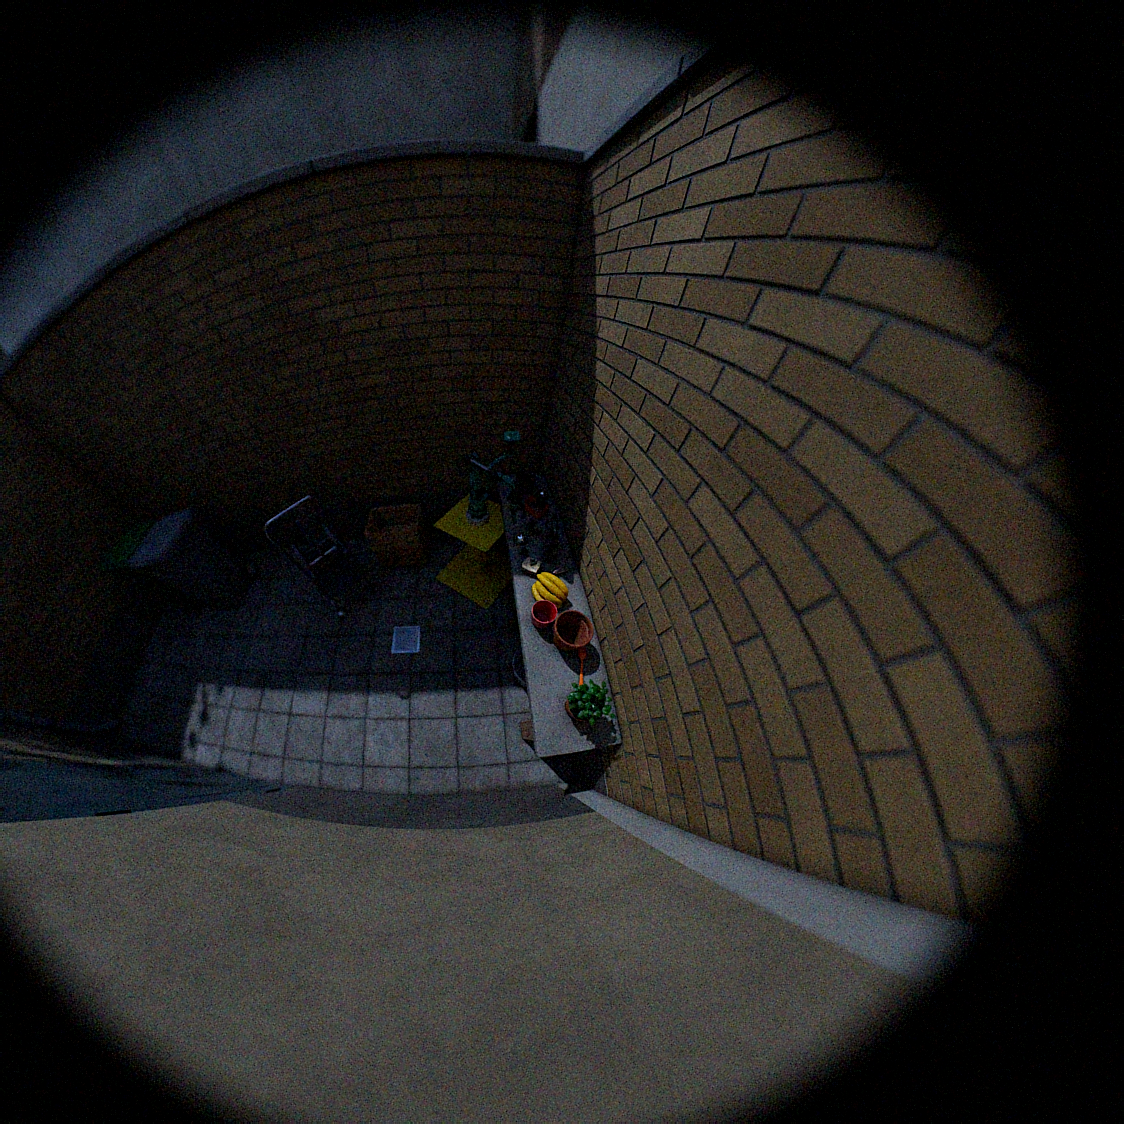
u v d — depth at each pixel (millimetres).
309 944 194
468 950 222
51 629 764
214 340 732
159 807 458
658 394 525
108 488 1134
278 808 764
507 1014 122
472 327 973
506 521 1406
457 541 2224
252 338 797
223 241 412
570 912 288
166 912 145
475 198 497
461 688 1587
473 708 1523
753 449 321
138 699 1319
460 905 333
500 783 1295
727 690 418
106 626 1206
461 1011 126
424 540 2007
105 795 368
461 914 307
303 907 270
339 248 587
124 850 215
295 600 1898
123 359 580
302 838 552
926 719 99
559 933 243
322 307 781
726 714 416
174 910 156
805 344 179
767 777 296
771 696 318
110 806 331
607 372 727
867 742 158
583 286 703
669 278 352
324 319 829
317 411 1232
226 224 365
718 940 150
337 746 1361
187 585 1420
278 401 1118
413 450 1578
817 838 182
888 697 144
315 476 1624
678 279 332
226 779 1007
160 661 1524
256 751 1283
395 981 161
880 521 154
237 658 1610
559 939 230
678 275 329
